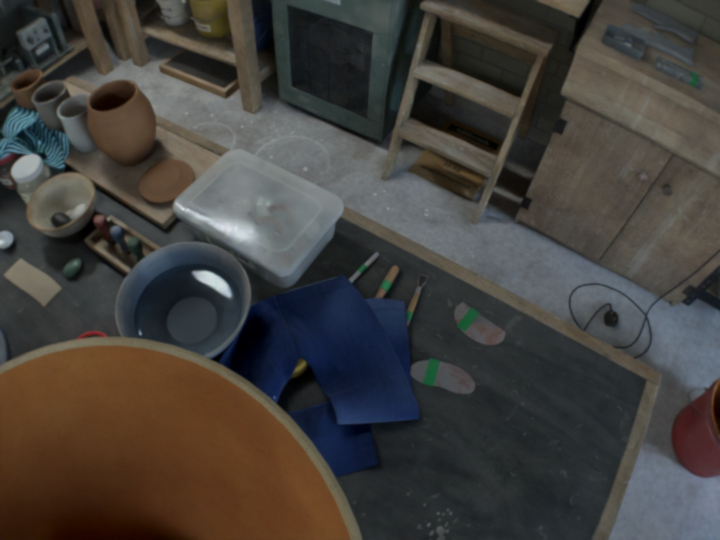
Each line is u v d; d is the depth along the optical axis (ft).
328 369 2.551
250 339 2.633
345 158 6.937
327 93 7.430
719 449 4.062
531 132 7.345
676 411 5.100
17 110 3.268
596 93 4.390
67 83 3.754
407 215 6.431
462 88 5.485
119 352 1.628
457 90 5.477
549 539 2.141
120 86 3.009
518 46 5.203
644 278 5.756
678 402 5.162
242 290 2.561
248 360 2.551
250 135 7.118
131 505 1.930
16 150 2.944
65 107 3.114
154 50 8.353
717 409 5.007
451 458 2.356
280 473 1.638
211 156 3.297
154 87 7.721
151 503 1.950
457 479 2.299
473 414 2.485
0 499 1.597
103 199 3.129
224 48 7.287
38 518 1.705
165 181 3.041
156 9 8.124
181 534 1.990
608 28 4.245
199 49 7.266
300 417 2.416
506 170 7.003
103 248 2.890
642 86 4.053
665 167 4.542
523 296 5.857
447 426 2.446
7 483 1.626
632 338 5.608
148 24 7.723
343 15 5.612
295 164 6.828
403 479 2.291
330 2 5.554
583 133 4.846
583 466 2.344
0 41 7.263
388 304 2.756
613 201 5.238
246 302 2.455
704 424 4.257
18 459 1.656
